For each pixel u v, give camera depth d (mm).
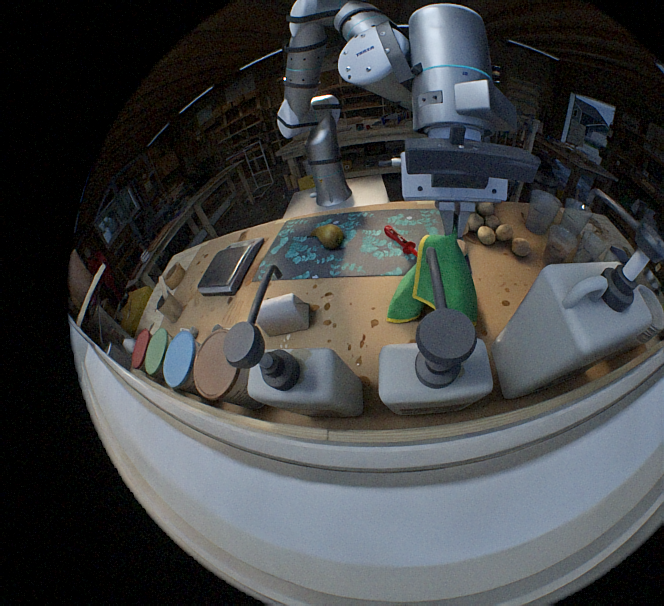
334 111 512
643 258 110
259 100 2603
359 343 373
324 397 181
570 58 1252
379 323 397
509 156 148
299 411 234
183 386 201
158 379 248
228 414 201
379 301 426
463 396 184
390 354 206
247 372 248
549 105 3129
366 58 143
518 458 56
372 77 161
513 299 421
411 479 56
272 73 2155
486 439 77
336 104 495
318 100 456
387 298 430
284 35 1016
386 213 612
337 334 384
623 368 221
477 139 190
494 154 147
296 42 196
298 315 356
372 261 491
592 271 181
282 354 186
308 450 73
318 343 372
